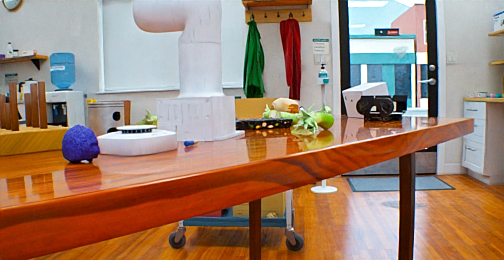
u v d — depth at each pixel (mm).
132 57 4100
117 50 4110
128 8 4045
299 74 3767
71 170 401
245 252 2055
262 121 859
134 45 4083
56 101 3773
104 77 4160
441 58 3665
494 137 3192
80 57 4077
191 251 2080
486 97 3312
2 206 255
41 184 331
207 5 677
